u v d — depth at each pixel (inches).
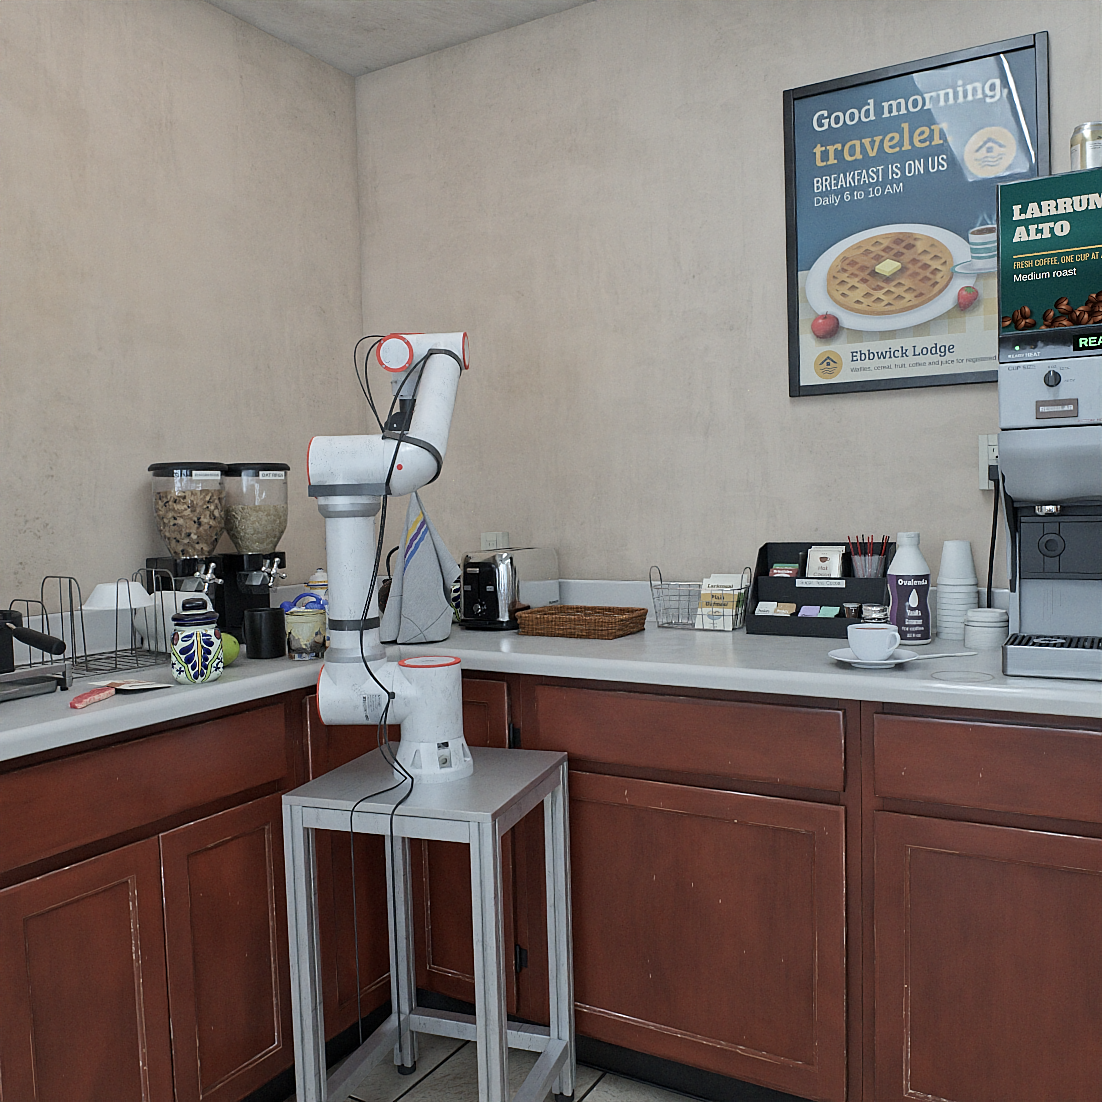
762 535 93.16
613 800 76.64
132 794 63.59
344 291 113.96
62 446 83.77
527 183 104.10
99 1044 61.67
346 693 70.32
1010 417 63.12
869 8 85.42
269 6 97.92
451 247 109.55
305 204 108.50
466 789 68.03
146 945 64.42
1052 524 67.42
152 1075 64.71
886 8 84.70
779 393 91.55
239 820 71.29
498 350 107.13
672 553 97.98
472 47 106.68
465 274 108.79
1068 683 61.20
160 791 65.45
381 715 70.59
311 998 68.04
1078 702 58.81
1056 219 61.11
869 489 87.86
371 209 115.07
